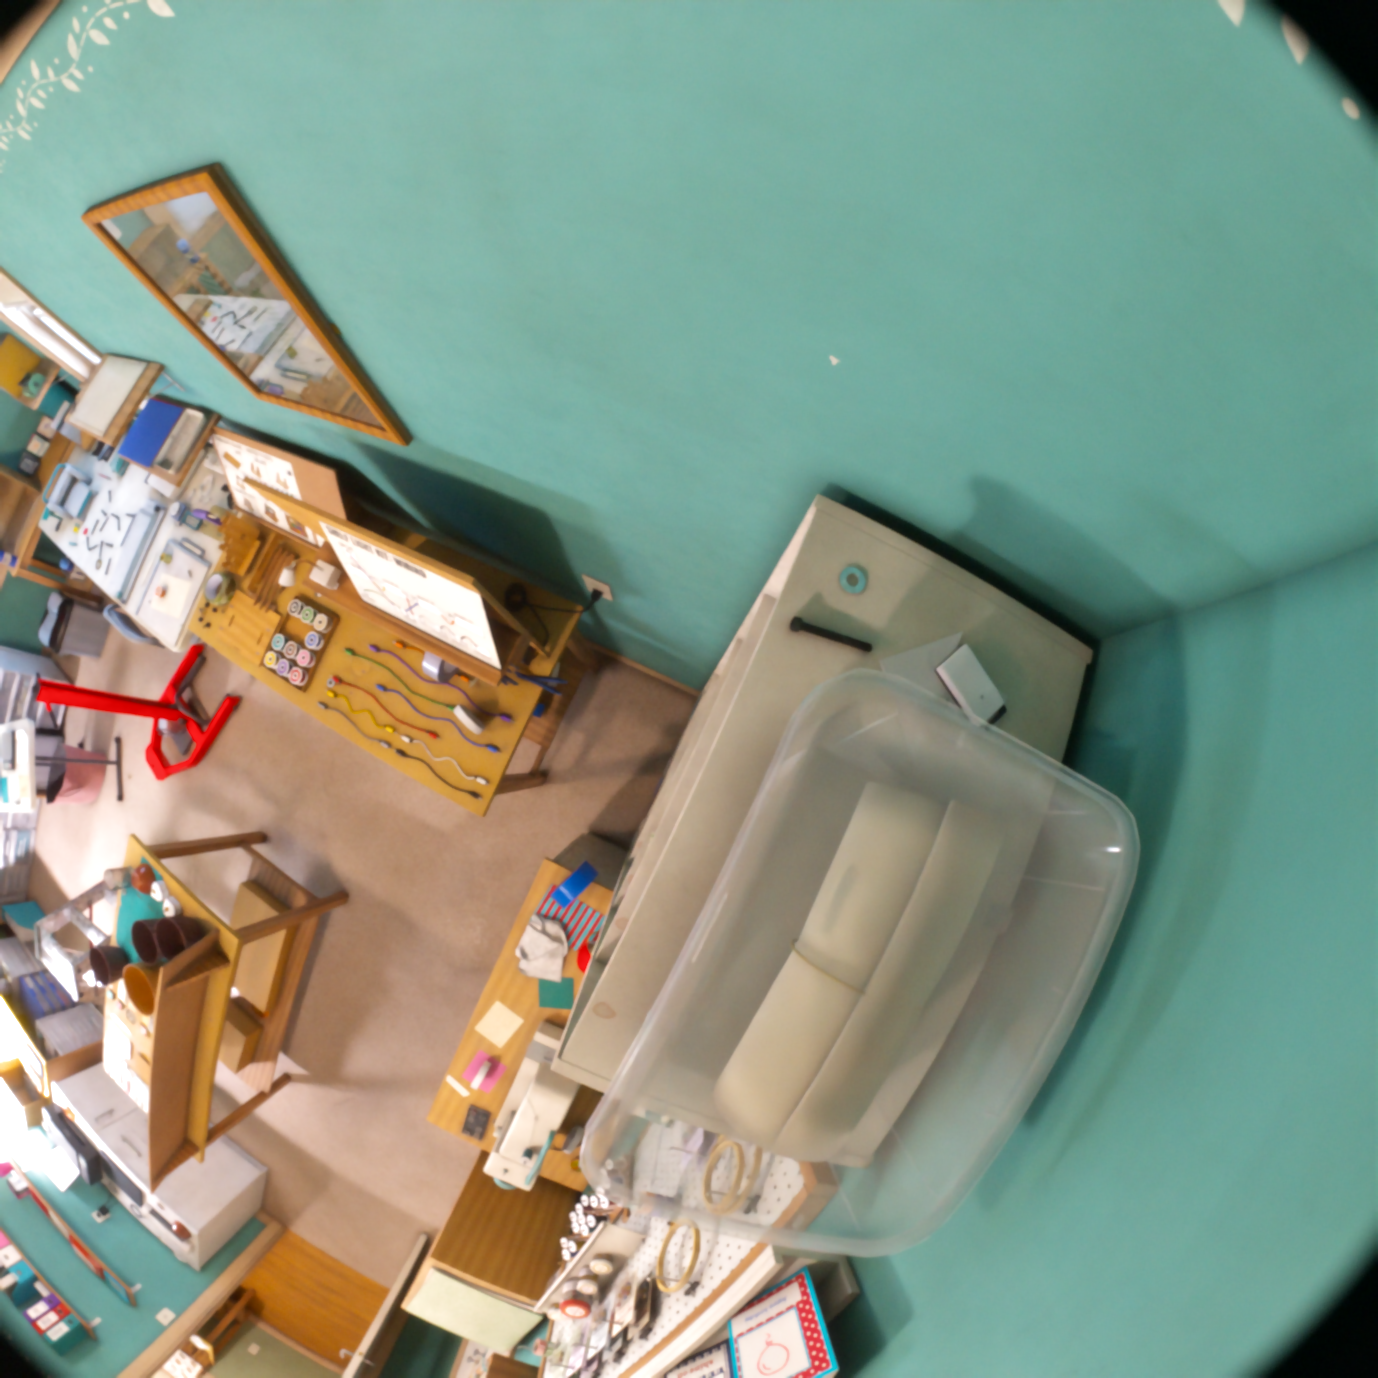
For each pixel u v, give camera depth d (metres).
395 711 1.407
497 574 1.457
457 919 2.090
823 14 0.110
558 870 1.396
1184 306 0.148
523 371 0.530
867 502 0.497
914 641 0.466
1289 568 0.220
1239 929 0.193
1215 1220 0.082
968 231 0.196
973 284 0.226
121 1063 1.205
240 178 0.283
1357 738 0.141
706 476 0.596
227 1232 1.390
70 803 1.966
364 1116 1.937
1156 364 0.192
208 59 0.126
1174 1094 0.174
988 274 0.214
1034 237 0.176
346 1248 1.772
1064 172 0.131
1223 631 0.294
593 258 0.336
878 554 0.478
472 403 0.646
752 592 0.879
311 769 2.179
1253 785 0.226
